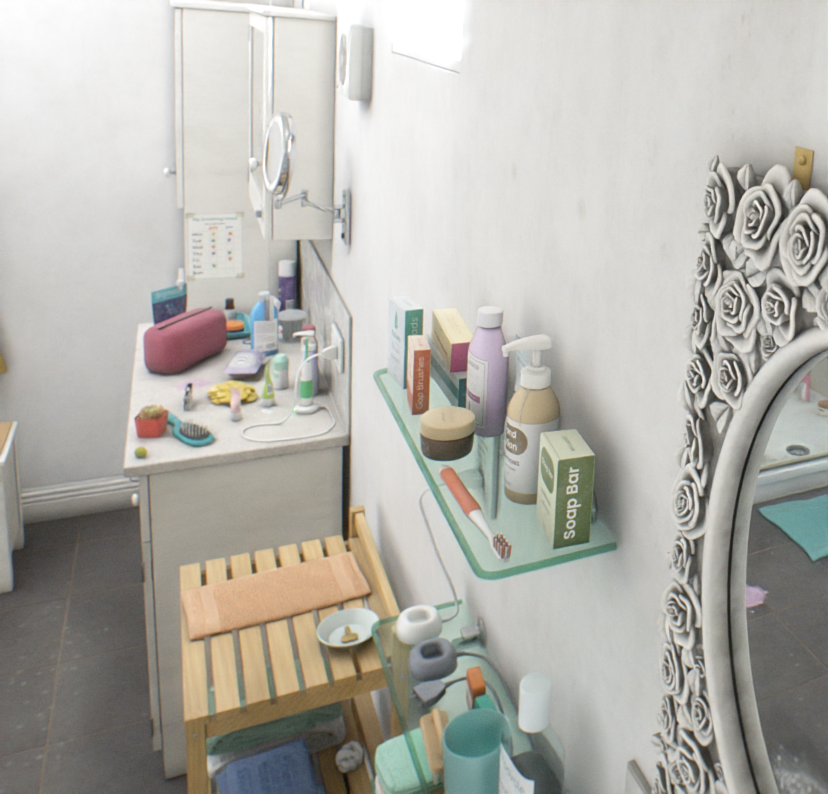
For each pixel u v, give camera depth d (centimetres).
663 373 76.9
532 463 87.7
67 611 262.8
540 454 85.2
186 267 278.3
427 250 147.8
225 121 276.5
